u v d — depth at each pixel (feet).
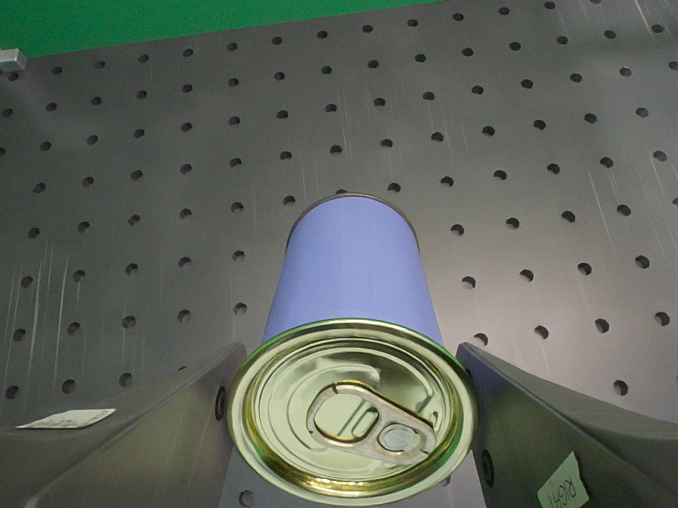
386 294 0.402
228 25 1.811
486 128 1.613
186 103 1.720
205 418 0.346
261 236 1.512
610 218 1.453
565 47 1.693
